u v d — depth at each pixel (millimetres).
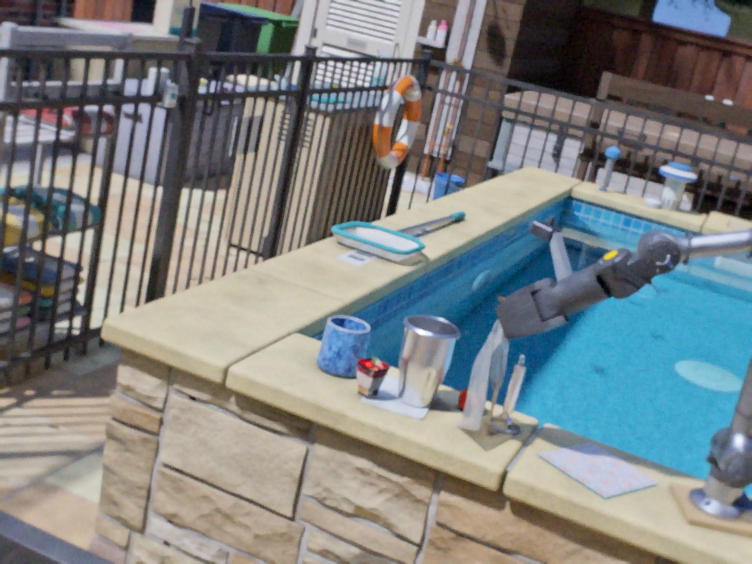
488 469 1870
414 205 8371
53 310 3796
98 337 4398
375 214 6690
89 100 3601
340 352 2087
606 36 10817
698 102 6225
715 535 1796
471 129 9258
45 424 3575
